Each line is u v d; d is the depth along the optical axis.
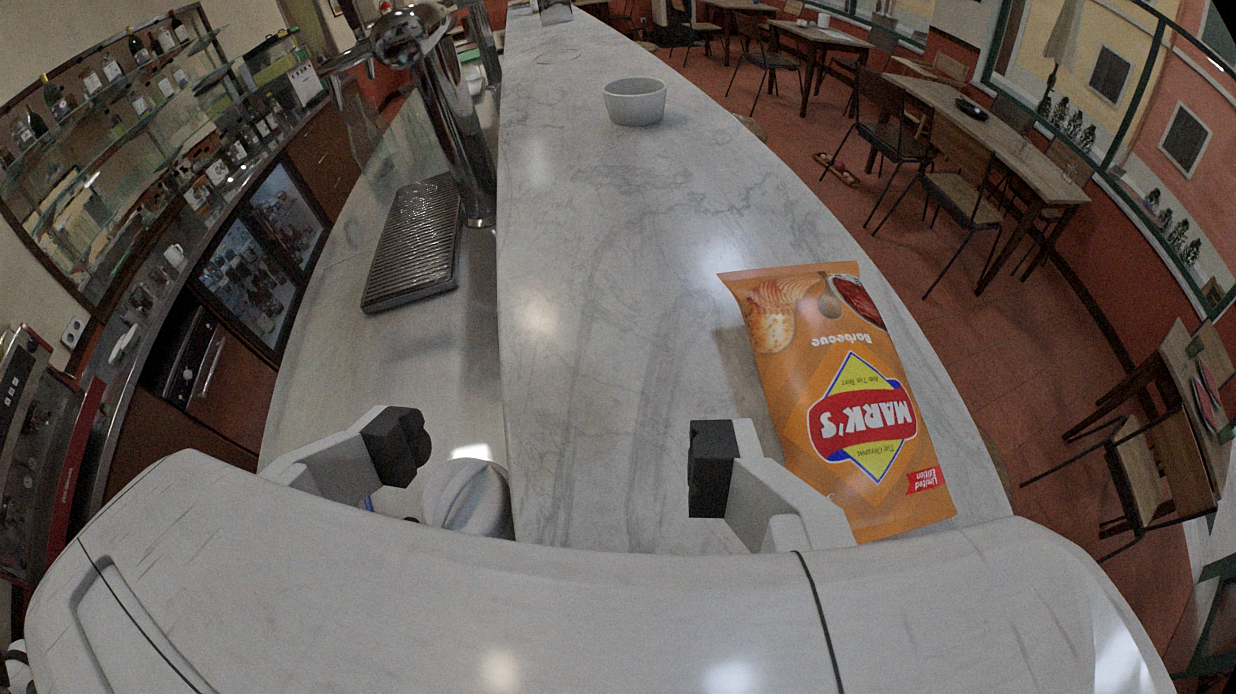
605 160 0.396
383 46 0.316
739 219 0.318
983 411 1.173
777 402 0.189
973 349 1.338
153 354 1.010
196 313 1.079
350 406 0.501
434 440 0.458
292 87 1.867
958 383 1.268
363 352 0.555
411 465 0.098
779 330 0.203
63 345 0.571
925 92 1.410
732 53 3.886
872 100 1.440
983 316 1.422
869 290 0.260
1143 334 0.813
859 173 2.153
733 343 0.250
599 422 0.231
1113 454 0.543
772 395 0.193
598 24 0.922
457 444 0.451
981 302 1.470
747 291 0.231
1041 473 0.947
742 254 0.294
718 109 0.456
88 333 0.713
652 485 0.206
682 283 0.283
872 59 2.666
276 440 0.483
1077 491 0.829
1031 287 1.468
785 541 0.051
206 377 1.098
